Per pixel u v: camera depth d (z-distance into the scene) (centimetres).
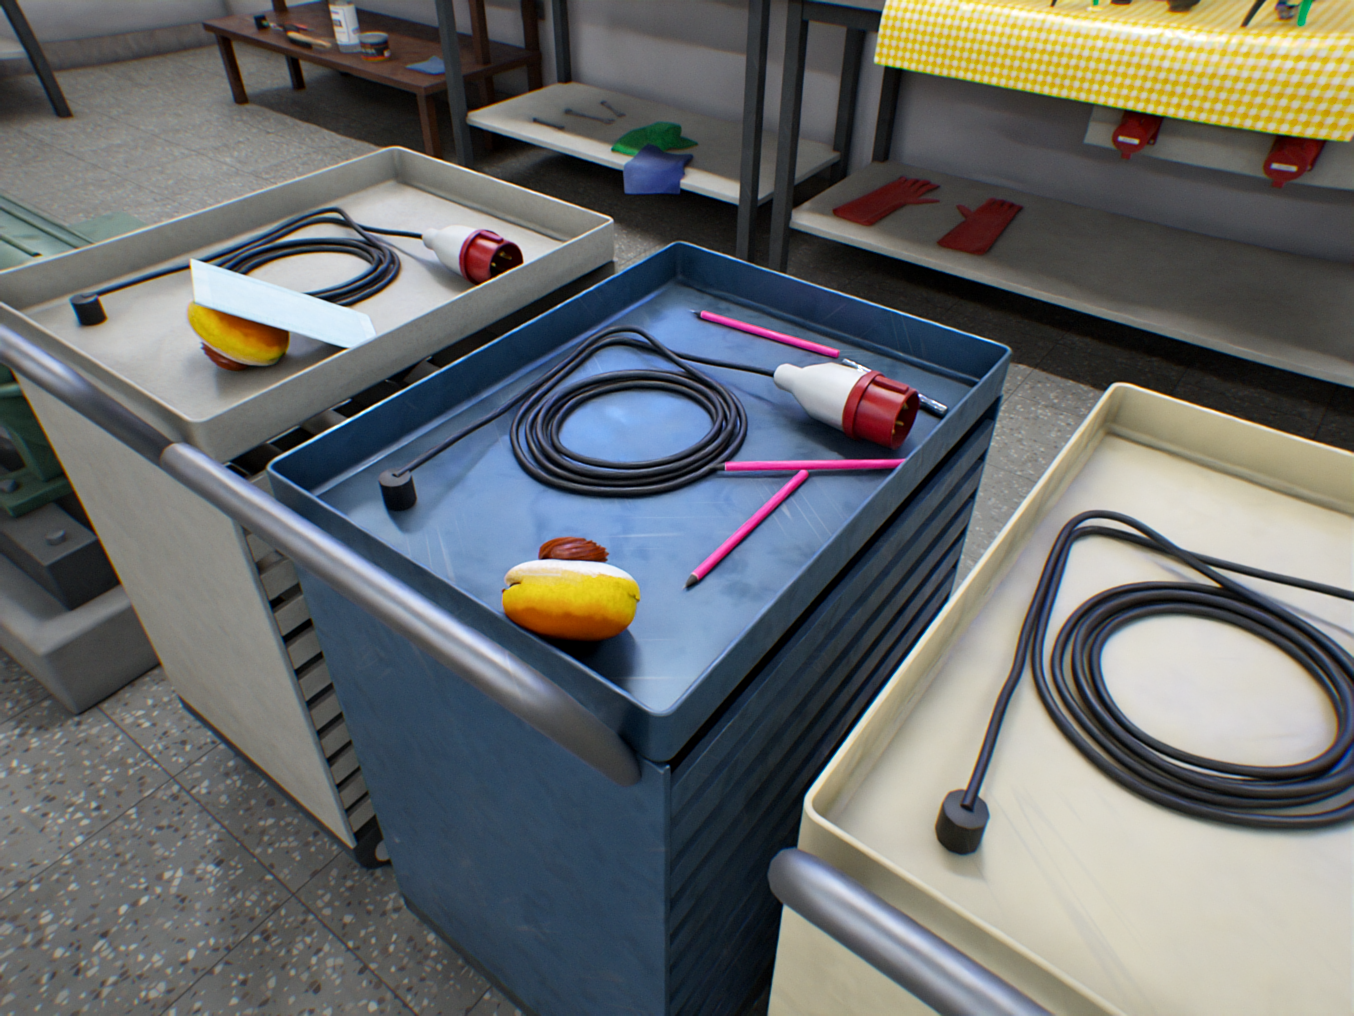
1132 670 64.2
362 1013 117.2
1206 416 80.9
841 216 255.6
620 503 77.7
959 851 53.3
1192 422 81.8
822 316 100.1
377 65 337.2
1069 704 61.1
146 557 108.7
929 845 54.0
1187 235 246.2
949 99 273.1
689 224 305.9
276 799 140.2
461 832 87.8
